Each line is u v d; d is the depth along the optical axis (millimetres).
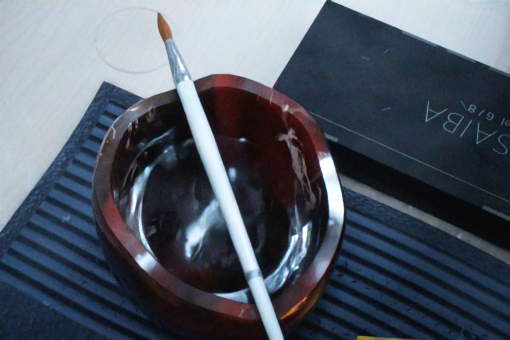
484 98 542
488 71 552
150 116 489
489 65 585
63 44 593
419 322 491
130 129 479
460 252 511
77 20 604
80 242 514
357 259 509
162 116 495
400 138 527
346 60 556
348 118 534
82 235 516
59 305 495
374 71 552
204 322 435
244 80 501
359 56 558
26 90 574
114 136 472
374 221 521
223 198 459
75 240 515
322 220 463
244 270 442
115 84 577
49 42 594
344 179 541
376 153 522
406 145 525
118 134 473
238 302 435
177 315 437
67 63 585
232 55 589
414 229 518
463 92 544
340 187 464
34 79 579
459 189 510
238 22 603
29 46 592
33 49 591
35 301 496
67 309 494
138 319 492
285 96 495
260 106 498
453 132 530
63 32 598
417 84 547
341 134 529
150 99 493
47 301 496
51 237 515
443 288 500
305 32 599
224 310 431
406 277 503
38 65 584
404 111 537
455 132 530
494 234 511
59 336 486
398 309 495
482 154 522
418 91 545
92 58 587
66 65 584
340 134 529
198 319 434
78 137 549
